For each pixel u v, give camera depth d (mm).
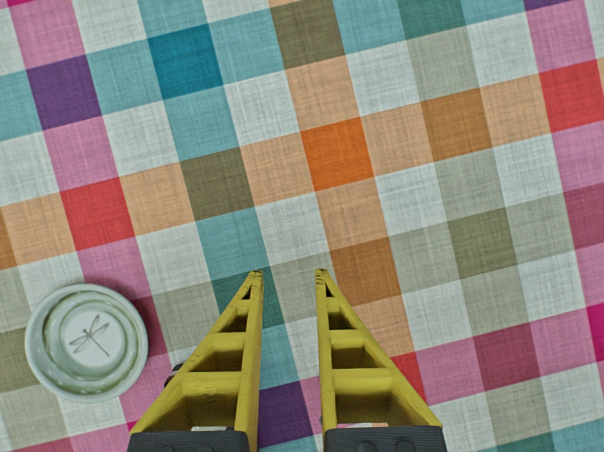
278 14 395
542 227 414
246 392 129
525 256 415
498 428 426
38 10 390
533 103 406
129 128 399
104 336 403
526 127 407
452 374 421
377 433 117
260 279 171
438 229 412
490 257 414
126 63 395
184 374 135
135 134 400
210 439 117
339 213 409
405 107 403
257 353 150
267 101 400
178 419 136
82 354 404
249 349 142
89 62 394
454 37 400
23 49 392
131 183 402
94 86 396
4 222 402
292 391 419
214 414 142
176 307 411
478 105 405
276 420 421
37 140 398
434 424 119
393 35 399
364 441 115
